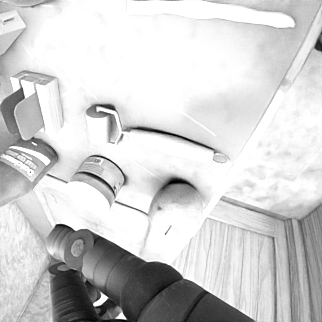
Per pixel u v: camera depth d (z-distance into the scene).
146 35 0.186
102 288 0.064
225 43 0.172
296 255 1.296
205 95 0.212
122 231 0.485
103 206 0.312
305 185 1.275
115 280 0.061
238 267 1.276
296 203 1.409
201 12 0.149
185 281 0.057
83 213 0.484
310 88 0.879
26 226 0.728
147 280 0.056
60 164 0.381
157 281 0.056
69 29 0.200
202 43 0.178
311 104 0.927
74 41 0.208
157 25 0.177
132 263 0.065
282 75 0.174
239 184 1.450
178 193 0.274
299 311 1.038
